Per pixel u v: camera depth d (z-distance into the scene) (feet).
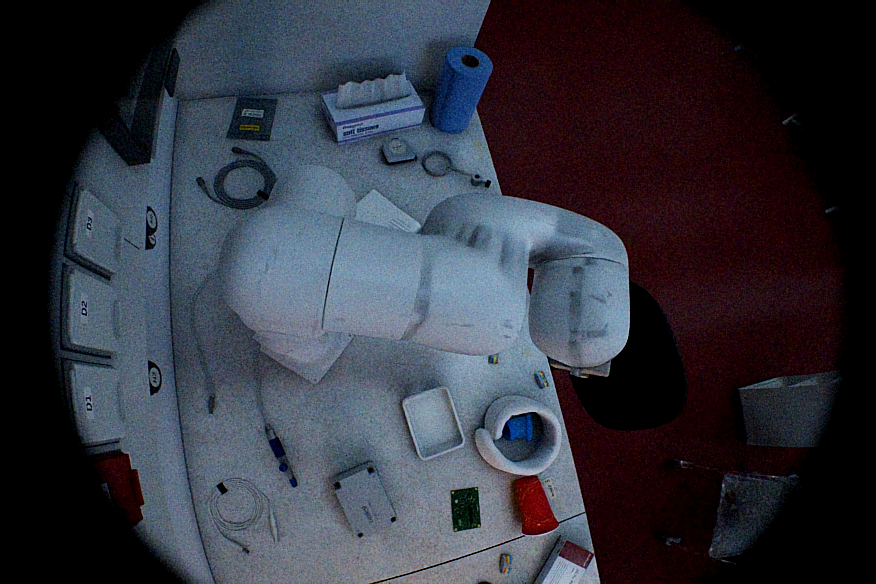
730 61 10.928
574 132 7.484
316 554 1.984
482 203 0.769
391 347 2.433
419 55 2.687
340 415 2.241
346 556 2.022
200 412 2.037
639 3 10.255
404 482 2.227
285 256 0.605
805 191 9.827
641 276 6.885
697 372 6.646
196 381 2.076
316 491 2.087
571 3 9.053
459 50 2.453
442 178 2.888
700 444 6.249
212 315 2.200
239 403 2.110
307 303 0.636
